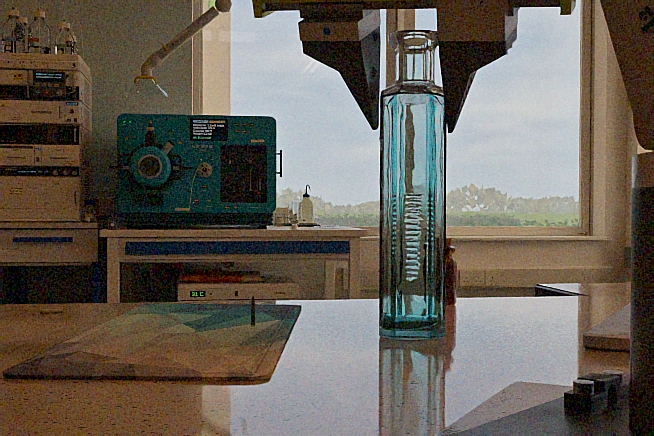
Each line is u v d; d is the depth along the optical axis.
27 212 3.846
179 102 4.599
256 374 0.389
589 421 0.219
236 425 0.306
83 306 0.664
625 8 0.198
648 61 0.195
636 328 0.203
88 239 3.841
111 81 4.541
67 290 4.479
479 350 0.467
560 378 0.392
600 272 4.940
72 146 3.868
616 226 5.008
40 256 3.810
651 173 0.194
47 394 0.355
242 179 3.930
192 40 4.793
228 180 3.920
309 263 4.728
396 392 0.361
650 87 0.194
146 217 3.855
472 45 0.465
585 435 0.205
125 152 3.791
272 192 3.897
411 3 0.481
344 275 4.704
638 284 0.201
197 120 3.833
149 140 3.685
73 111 3.855
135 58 4.558
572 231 5.173
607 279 4.947
